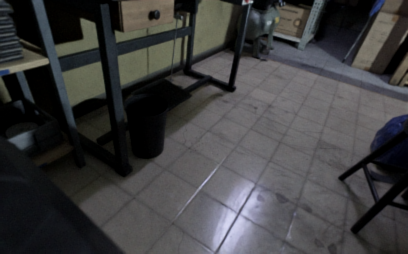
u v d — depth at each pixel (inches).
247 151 51.05
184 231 34.67
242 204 39.79
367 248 36.15
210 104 65.20
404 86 96.42
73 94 49.66
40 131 34.24
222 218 37.18
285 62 101.98
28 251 3.27
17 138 31.94
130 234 33.31
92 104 54.96
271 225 37.27
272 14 101.46
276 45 121.99
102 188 38.87
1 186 4.07
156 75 70.99
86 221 4.44
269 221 37.80
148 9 28.38
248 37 95.40
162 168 44.04
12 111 38.14
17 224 3.56
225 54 100.57
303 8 115.84
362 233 38.17
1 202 3.81
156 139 43.11
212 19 85.59
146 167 43.75
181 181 42.12
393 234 38.75
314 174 47.88
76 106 51.48
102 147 44.05
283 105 70.08
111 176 41.07
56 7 31.04
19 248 3.28
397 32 94.65
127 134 50.60
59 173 40.21
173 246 32.71
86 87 51.69
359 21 227.66
